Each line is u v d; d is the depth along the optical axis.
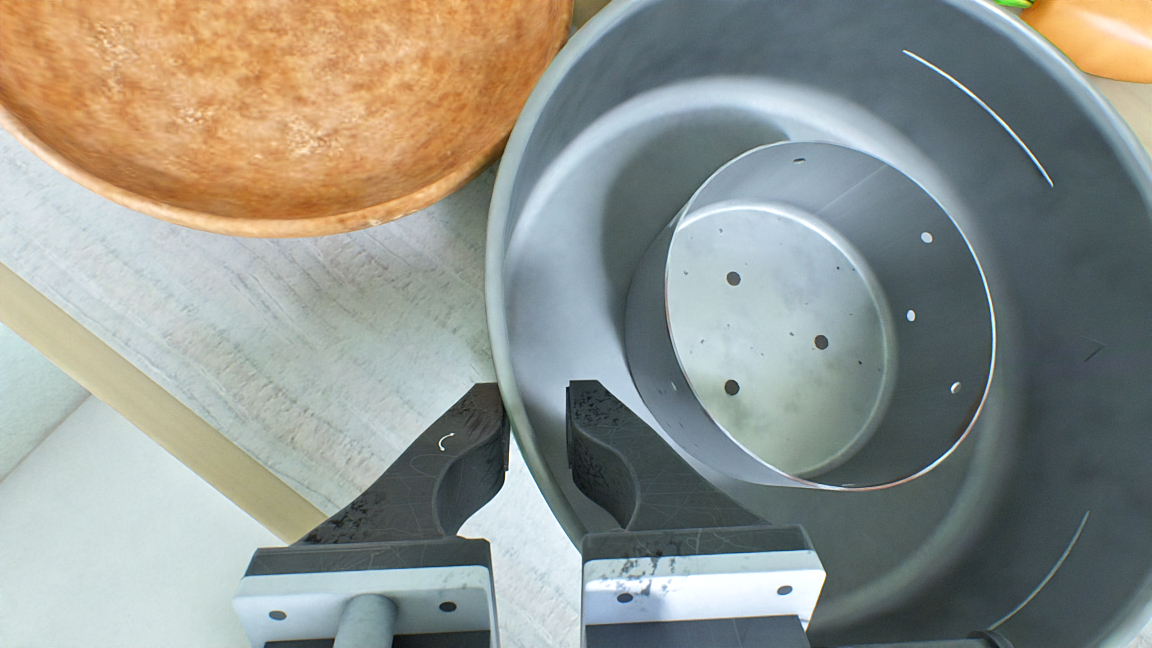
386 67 0.258
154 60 0.240
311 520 0.229
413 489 0.136
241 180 0.230
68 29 0.230
